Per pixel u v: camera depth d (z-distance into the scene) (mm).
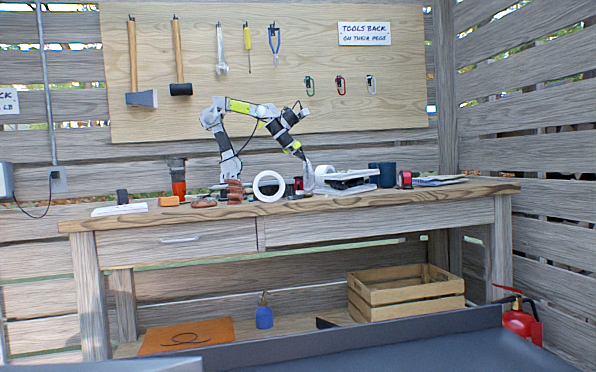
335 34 1961
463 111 1997
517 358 466
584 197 1372
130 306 1777
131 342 1779
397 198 1454
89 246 1298
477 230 1964
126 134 1812
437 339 526
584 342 1418
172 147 1870
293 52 1928
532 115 1567
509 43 1655
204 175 1906
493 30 1740
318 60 1953
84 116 1792
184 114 1854
